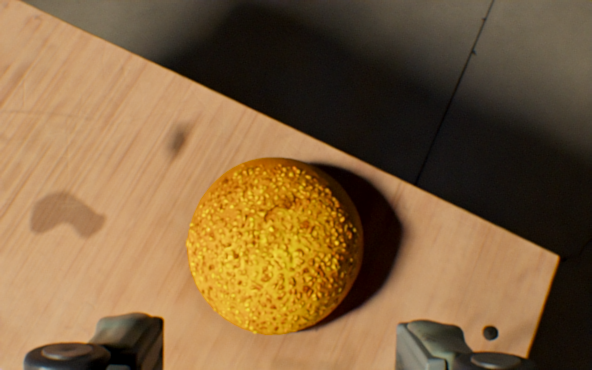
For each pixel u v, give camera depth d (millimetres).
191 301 338
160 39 1351
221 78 1336
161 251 345
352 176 370
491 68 1414
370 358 337
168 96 375
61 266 336
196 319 335
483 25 1450
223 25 1378
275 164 336
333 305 327
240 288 313
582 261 1284
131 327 154
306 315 319
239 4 1400
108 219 347
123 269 339
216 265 316
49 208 346
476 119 1367
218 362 329
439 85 1385
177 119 371
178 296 338
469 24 1447
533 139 1365
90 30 1342
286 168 333
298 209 322
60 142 359
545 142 1366
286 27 1393
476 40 1433
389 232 362
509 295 357
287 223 318
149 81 377
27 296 329
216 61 1348
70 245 341
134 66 379
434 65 1400
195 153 365
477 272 359
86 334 326
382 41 1407
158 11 1374
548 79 1421
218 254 316
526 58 1433
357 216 341
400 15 1435
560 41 1459
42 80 370
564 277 1269
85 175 354
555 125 1383
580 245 1295
